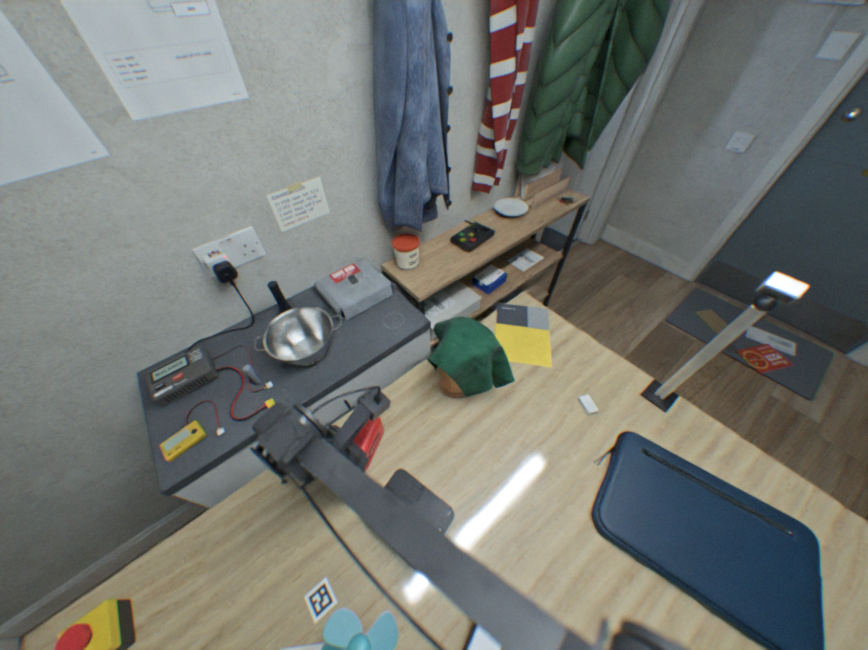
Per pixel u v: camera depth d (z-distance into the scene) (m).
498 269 1.482
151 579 0.558
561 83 0.930
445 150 0.866
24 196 0.532
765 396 1.566
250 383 0.773
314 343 0.828
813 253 1.615
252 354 0.831
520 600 0.207
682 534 0.543
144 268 0.705
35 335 0.652
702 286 2.085
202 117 0.616
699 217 1.921
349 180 0.888
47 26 0.451
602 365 0.803
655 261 2.234
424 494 0.591
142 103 0.554
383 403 0.534
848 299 1.595
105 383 0.798
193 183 0.669
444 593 0.223
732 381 1.628
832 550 0.540
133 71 0.526
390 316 0.897
